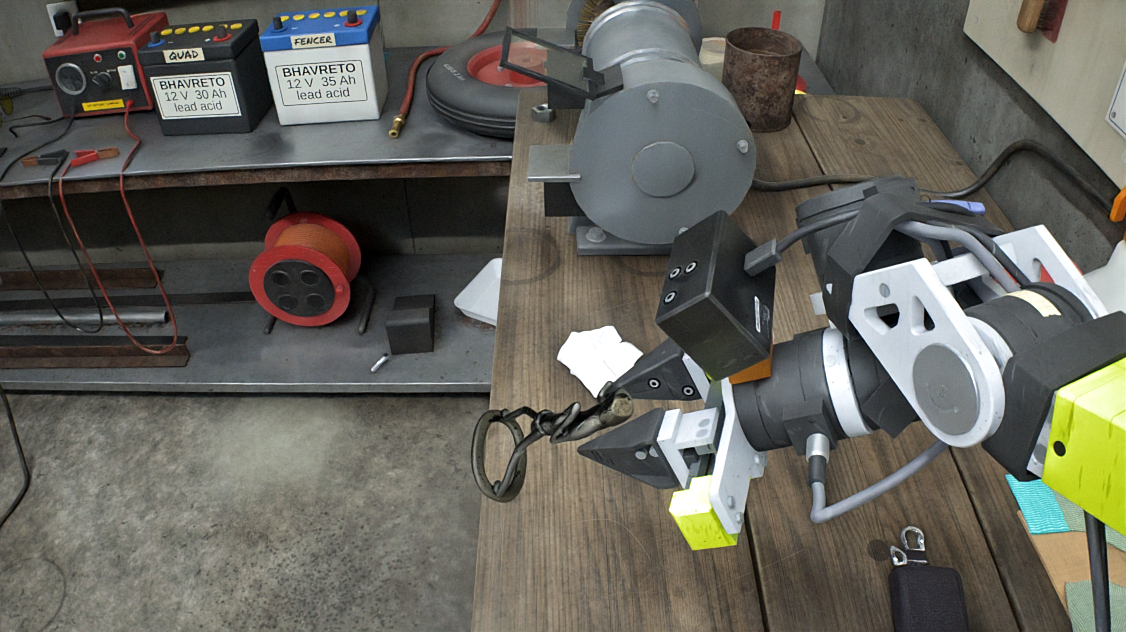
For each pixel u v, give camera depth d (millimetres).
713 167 732
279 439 1835
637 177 734
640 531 615
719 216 370
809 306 821
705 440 376
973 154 1044
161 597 1503
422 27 1689
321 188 1968
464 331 1857
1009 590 564
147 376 1741
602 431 693
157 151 1381
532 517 625
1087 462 231
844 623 550
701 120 698
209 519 1656
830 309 350
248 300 1938
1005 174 959
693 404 717
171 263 2071
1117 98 682
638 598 570
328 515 1674
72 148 1411
